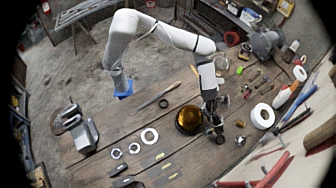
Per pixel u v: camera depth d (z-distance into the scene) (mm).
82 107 1804
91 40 2488
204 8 2580
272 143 430
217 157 735
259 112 810
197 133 797
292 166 184
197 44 520
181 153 742
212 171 699
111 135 766
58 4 1795
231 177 441
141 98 884
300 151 202
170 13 2959
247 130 810
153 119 825
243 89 935
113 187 631
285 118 503
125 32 406
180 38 498
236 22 1621
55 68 2145
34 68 2166
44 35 2792
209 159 730
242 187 285
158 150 745
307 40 1197
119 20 397
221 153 746
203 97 641
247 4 1736
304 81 1045
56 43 2446
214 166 712
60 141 714
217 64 1040
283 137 377
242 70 980
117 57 621
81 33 2636
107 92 1932
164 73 2113
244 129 813
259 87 965
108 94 1918
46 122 1642
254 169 344
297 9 1086
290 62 1148
